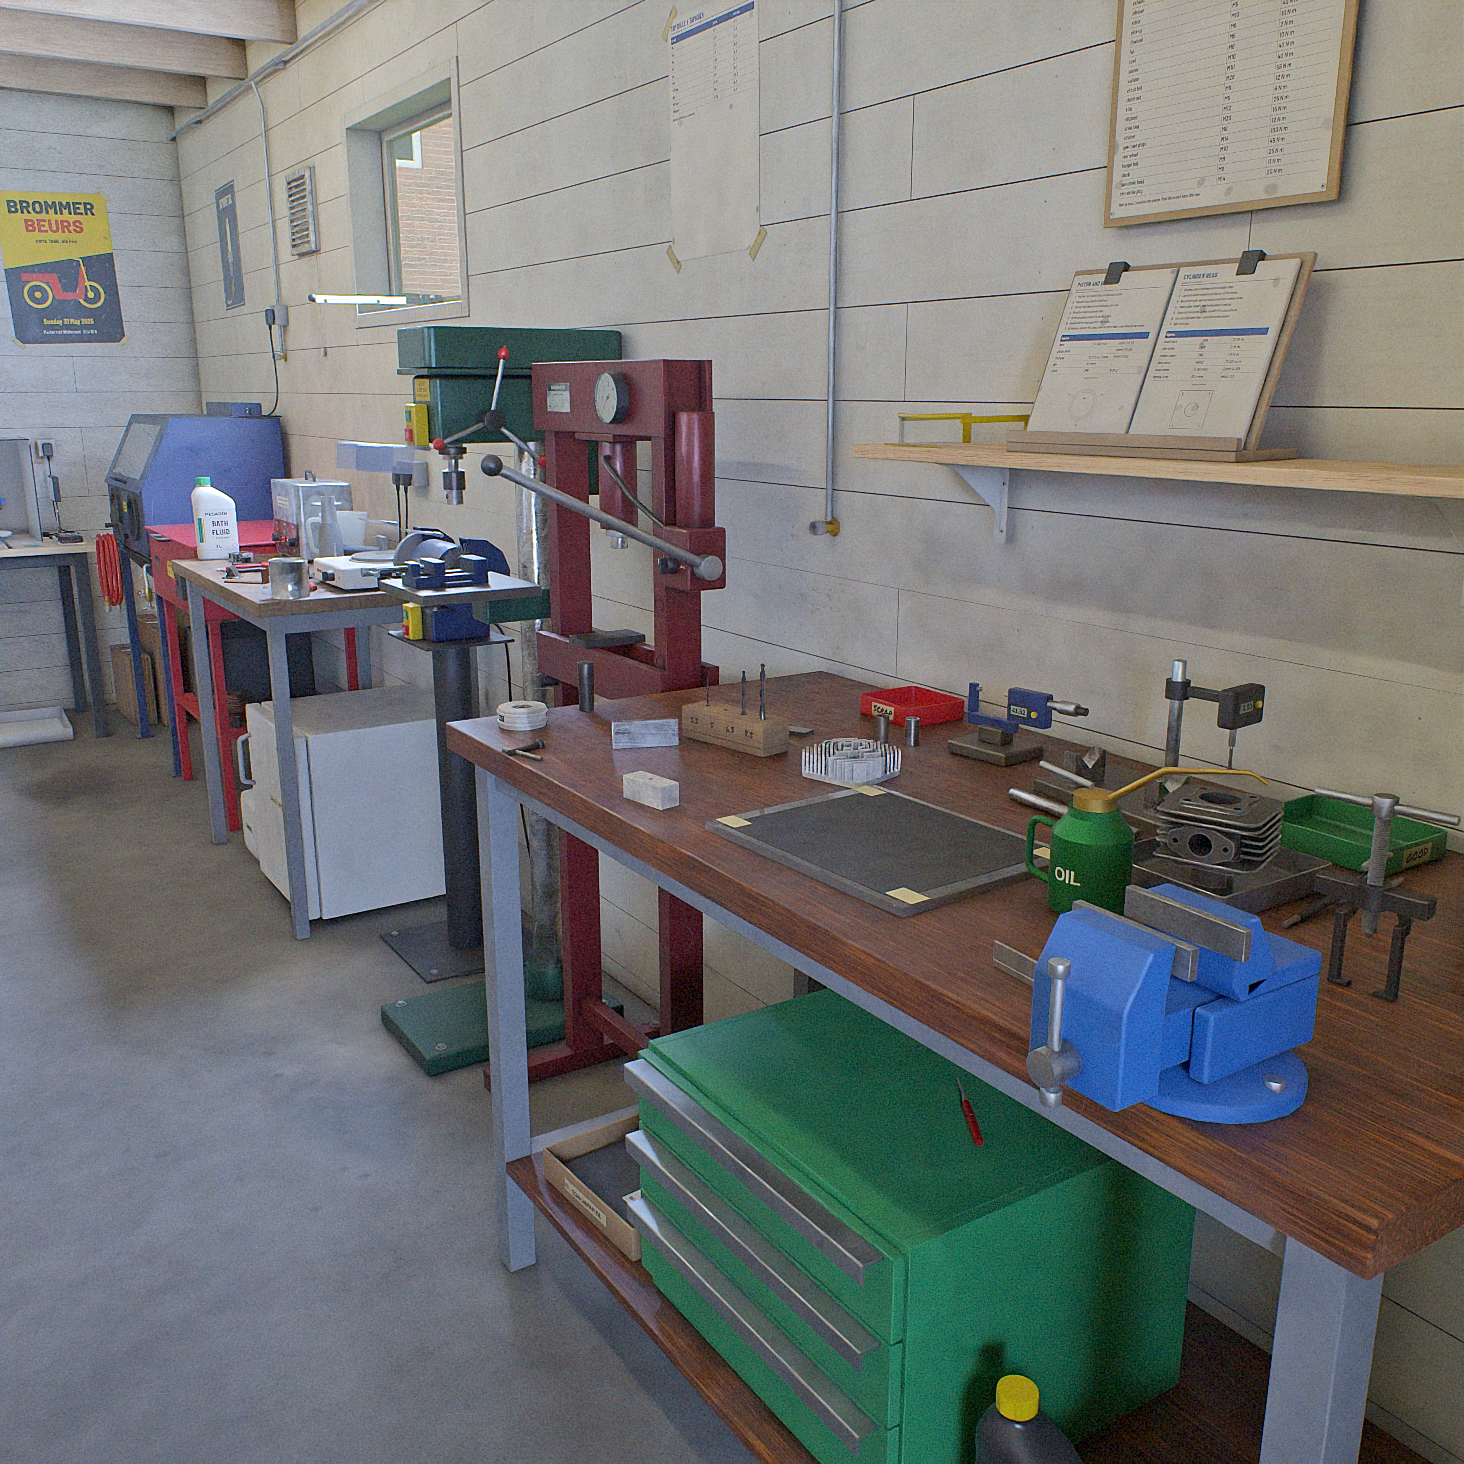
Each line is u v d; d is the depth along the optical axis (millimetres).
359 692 3916
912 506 2100
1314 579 1538
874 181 2069
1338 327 1472
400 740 3566
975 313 1928
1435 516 1411
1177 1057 914
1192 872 1334
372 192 4045
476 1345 2006
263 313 4971
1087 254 1746
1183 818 1299
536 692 2864
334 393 4421
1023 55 1789
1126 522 1753
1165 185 1604
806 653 2395
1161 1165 987
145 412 5873
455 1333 2032
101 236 5639
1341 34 1400
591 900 2746
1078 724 1872
